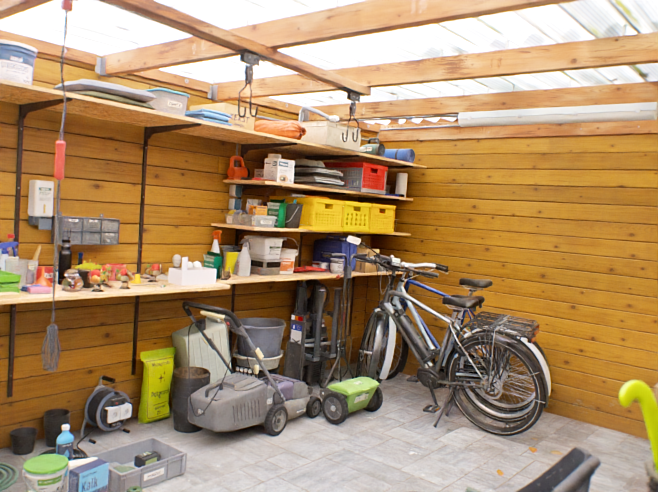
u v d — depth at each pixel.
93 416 3.540
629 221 4.339
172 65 3.189
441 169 5.337
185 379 3.723
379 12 2.309
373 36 2.844
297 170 4.564
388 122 5.683
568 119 3.623
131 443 3.256
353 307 5.722
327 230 4.509
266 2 2.498
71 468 2.784
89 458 2.873
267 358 4.375
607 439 4.201
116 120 3.616
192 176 4.152
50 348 1.960
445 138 5.288
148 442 3.339
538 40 2.860
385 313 4.618
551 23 2.554
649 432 1.472
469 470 3.508
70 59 3.405
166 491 2.993
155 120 3.491
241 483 3.137
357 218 4.807
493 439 4.044
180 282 3.536
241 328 3.432
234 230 4.490
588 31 2.681
